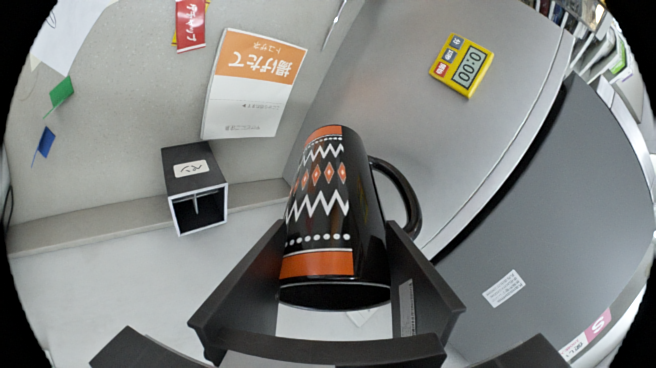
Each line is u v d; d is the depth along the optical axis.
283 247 0.102
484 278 0.217
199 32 0.152
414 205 0.153
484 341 0.207
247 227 0.327
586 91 0.082
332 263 0.088
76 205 0.135
